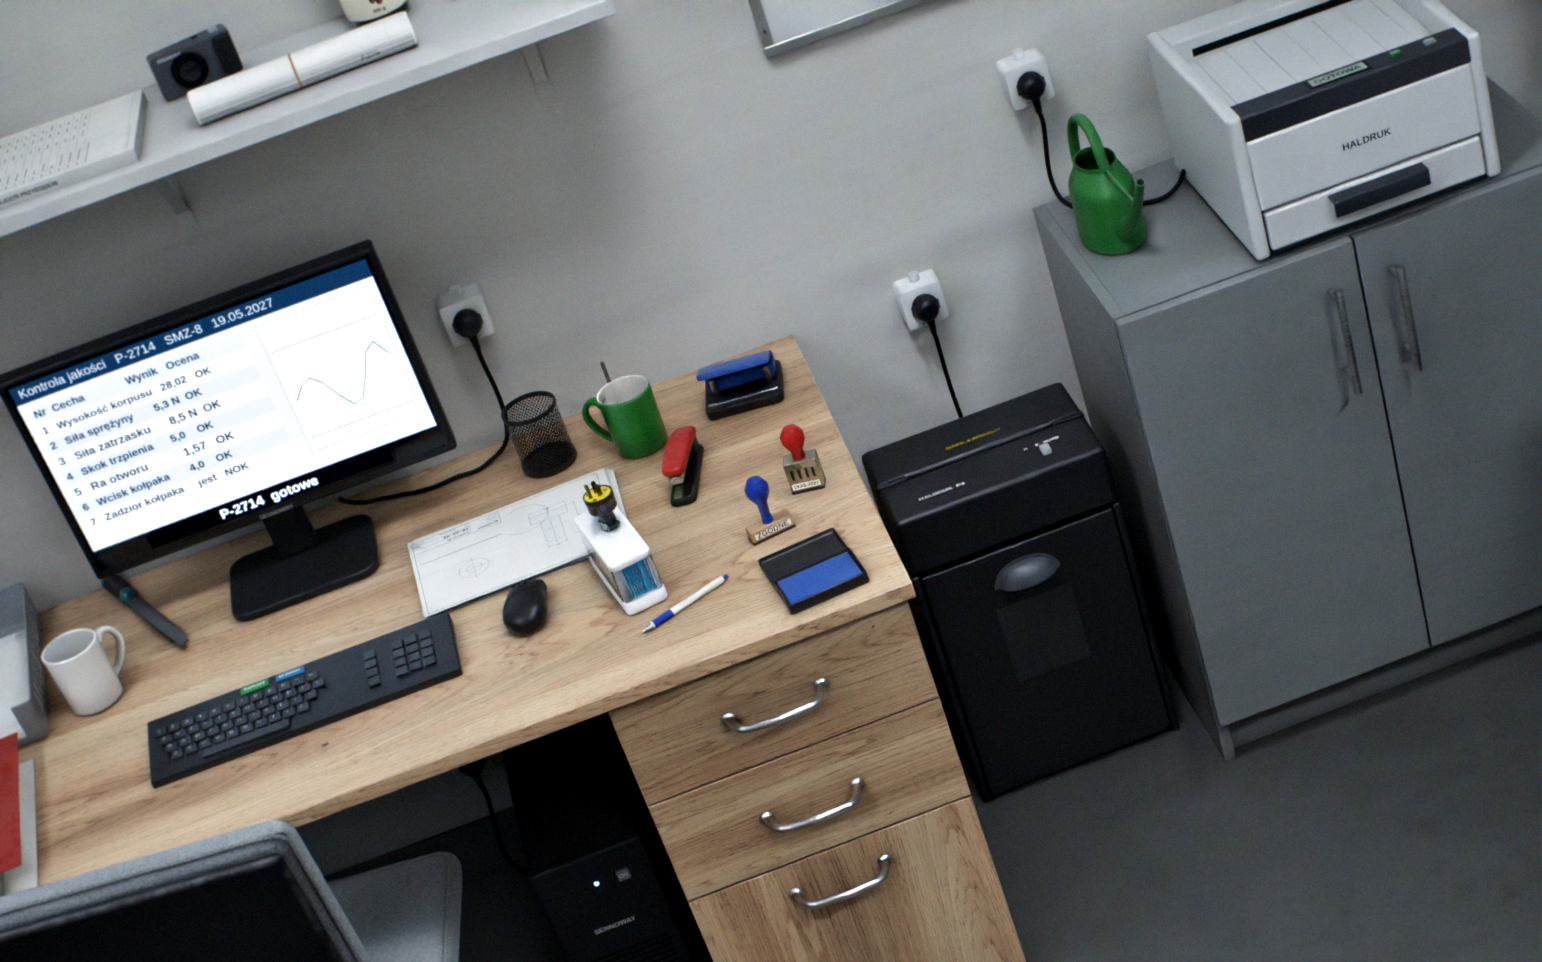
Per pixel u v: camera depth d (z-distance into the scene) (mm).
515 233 3823
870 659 3450
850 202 3930
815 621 3375
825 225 3939
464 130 3724
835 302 4009
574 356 3946
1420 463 3892
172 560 3951
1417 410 3842
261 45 3582
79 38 3520
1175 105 3804
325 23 3584
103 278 3700
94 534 3684
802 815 3552
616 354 3962
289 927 3081
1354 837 3902
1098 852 4023
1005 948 3762
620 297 3916
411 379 3686
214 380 3612
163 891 3024
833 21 3766
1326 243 3684
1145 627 4090
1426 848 3843
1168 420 3744
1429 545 3974
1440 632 4065
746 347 4010
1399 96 3588
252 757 3449
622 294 3914
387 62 3399
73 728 3623
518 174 3778
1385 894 3789
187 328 3564
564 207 3821
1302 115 3568
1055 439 3951
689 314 3958
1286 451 3822
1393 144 3624
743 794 3510
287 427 3676
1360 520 3918
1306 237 3663
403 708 3450
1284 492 3858
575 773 3885
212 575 3864
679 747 3446
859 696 3476
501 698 3409
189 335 3570
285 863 3029
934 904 3688
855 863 3616
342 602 3706
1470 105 3622
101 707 3632
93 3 3501
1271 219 3634
